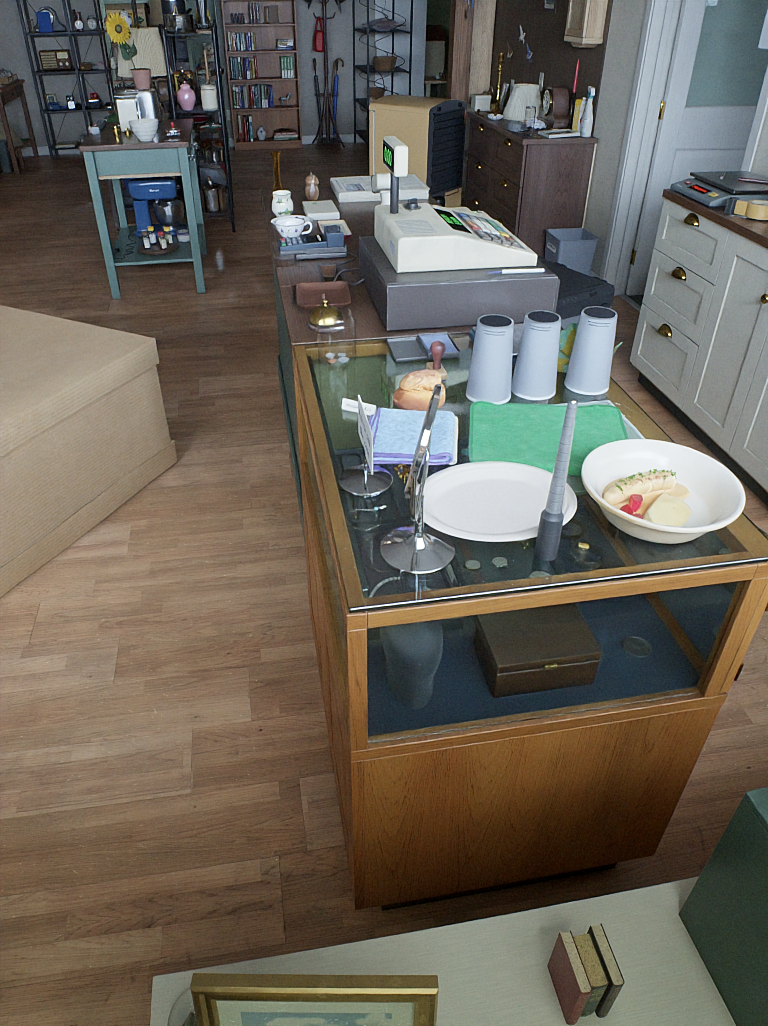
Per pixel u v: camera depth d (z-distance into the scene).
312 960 0.947
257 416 3.269
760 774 1.789
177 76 5.431
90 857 1.619
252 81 8.109
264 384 3.527
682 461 1.164
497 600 0.989
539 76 5.085
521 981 0.925
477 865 1.418
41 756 1.833
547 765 1.250
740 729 1.900
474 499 1.157
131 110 4.263
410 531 1.074
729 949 0.878
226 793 1.753
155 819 1.696
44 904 1.532
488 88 6.067
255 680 2.039
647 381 3.474
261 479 2.858
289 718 1.934
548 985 0.921
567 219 4.599
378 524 1.104
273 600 2.302
